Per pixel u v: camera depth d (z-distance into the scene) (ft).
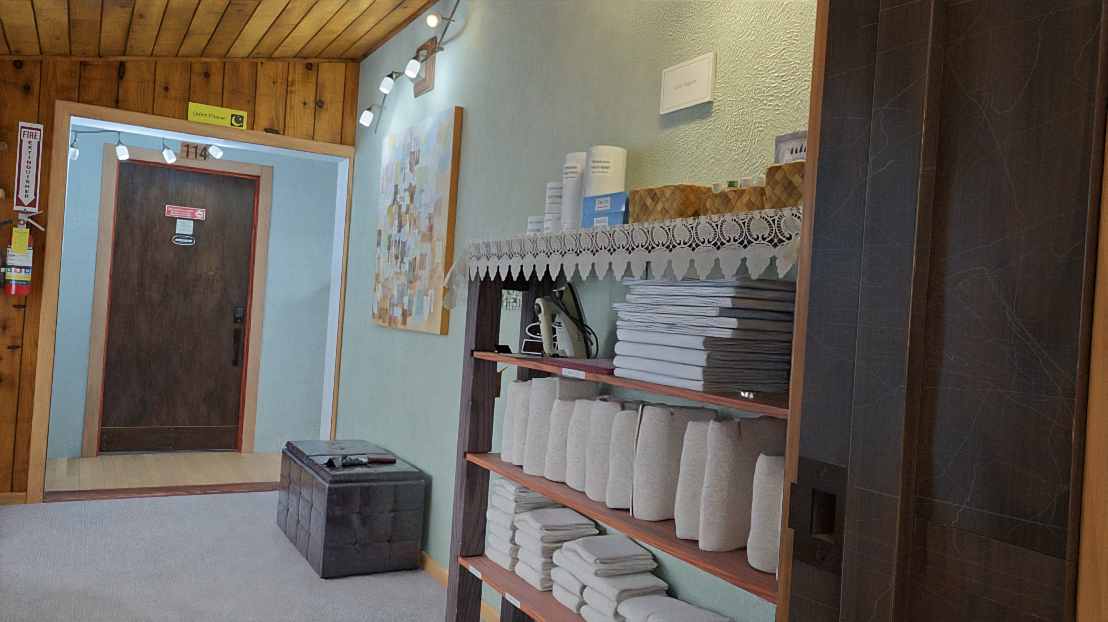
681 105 7.757
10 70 14.562
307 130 16.981
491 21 11.747
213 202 20.414
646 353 6.440
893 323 1.370
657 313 6.418
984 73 1.304
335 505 11.805
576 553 7.727
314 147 17.009
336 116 17.255
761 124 6.875
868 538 1.388
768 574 5.452
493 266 8.714
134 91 15.472
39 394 14.844
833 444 1.513
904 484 1.348
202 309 20.362
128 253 19.565
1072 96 1.186
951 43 1.357
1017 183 1.246
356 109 17.451
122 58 15.326
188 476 17.691
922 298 1.356
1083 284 1.158
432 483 12.615
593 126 9.182
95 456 19.039
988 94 1.295
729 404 5.512
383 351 15.016
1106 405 1.141
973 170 1.309
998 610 1.233
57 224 14.908
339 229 17.730
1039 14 1.235
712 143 7.405
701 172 7.514
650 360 6.408
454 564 9.186
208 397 20.486
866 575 1.388
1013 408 1.231
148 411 19.862
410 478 12.394
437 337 12.803
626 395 8.318
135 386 19.715
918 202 1.347
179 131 15.819
